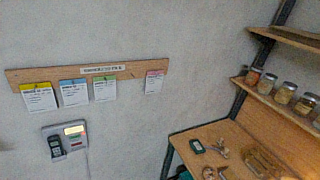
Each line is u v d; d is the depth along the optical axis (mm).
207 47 1013
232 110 1588
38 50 631
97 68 754
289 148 1154
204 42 981
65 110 817
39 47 627
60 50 664
